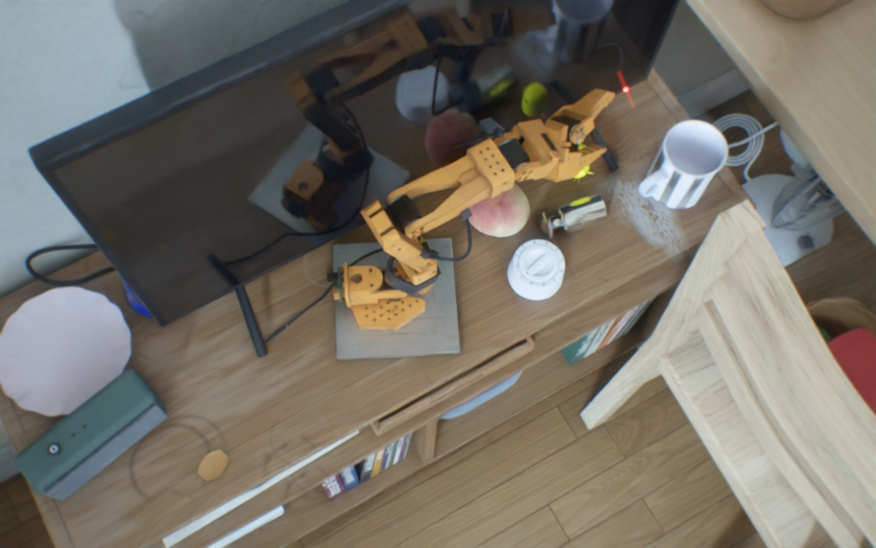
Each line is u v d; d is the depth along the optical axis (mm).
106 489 1200
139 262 1040
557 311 1281
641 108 1386
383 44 921
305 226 1176
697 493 1853
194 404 1237
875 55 1323
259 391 1243
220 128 900
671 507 1844
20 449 1217
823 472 1088
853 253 1532
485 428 1824
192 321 1275
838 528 1159
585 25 1104
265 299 1286
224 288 1209
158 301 1145
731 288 1127
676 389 1509
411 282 1247
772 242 2000
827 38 1332
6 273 1274
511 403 1840
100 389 1228
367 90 978
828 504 1152
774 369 1094
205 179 964
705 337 1267
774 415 1126
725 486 1858
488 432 1892
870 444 939
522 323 1275
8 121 1027
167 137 869
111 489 1200
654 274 1535
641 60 1273
